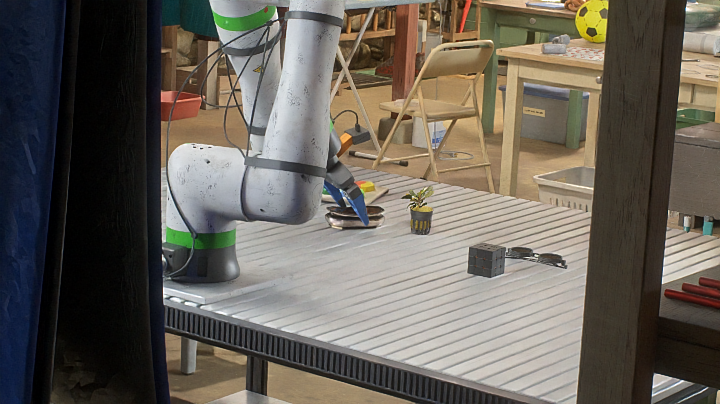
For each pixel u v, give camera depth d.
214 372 5.891
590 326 1.753
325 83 3.396
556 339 3.249
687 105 7.416
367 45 12.893
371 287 3.537
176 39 10.796
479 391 2.952
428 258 3.789
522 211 4.287
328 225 4.041
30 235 2.342
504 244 3.948
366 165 9.434
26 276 2.352
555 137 10.355
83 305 2.523
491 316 3.379
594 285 1.744
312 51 3.378
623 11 1.683
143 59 2.408
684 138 4.813
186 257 3.441
